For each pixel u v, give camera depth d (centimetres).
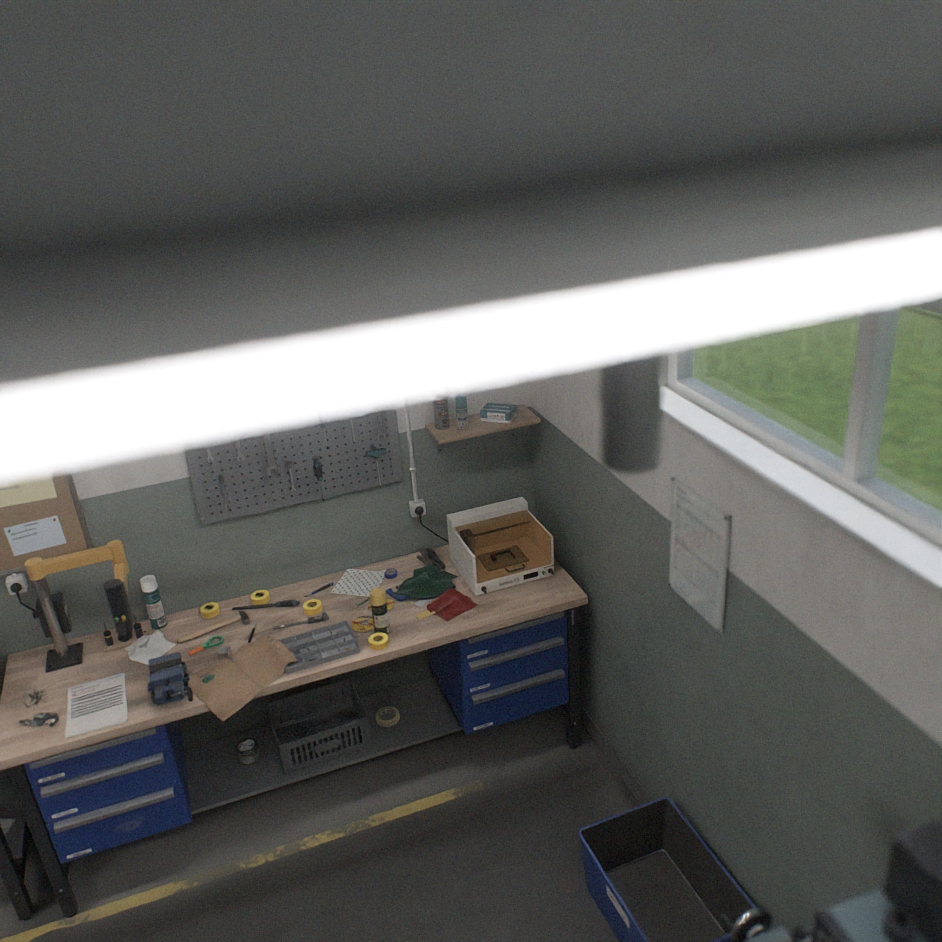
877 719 231.9
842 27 52.2
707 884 336.8
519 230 45.1
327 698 424.1
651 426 170.9
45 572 349.1
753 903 315.2
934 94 56.2
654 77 49.3
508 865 367.9
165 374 49.0
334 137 44.6
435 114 45.9
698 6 48.6
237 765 401.4
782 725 274.3
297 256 41.7
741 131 52.5
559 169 49.4
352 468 394.9
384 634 363.9
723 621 294.3
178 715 335.3
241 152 43.3
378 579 406.2
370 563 420.3
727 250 58.8
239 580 399.5
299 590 402.7
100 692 346.6
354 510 406.3
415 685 442.7
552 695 404.5
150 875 375.1
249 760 400.3
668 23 48.4
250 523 390.6
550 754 422.3
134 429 50.1
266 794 411.4
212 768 400.8
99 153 41.2
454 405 403.5
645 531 333.8
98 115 40.6
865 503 233.2
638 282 57.3
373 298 51.5
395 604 387.8
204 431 358.4
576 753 421.8
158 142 41.9
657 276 57.6
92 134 40.8
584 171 50.0
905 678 218.8
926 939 173.6
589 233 56.5
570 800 396.5
